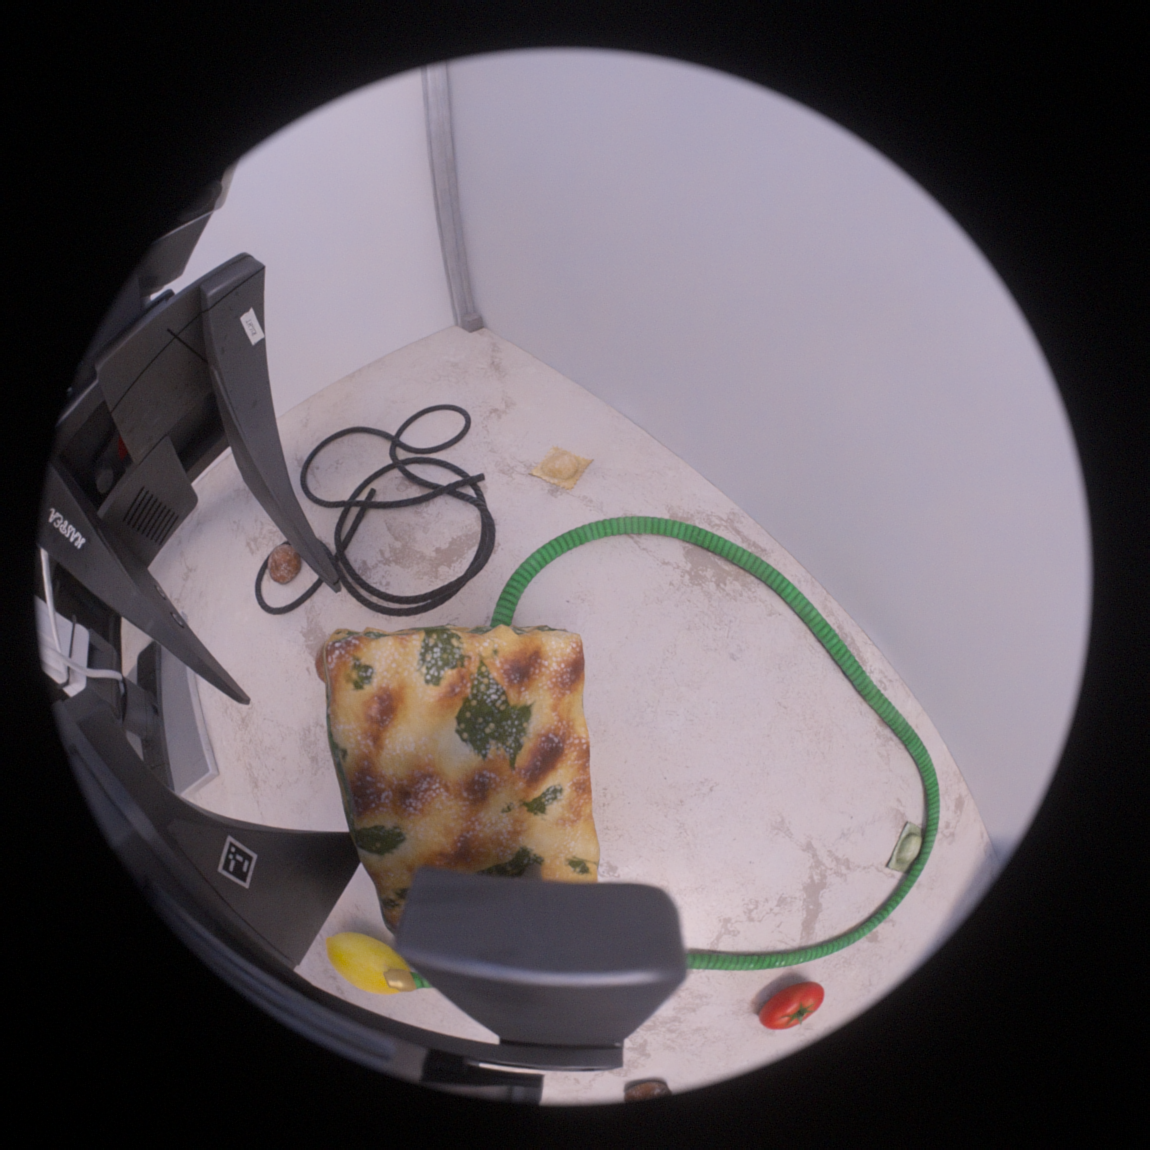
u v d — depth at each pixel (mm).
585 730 135
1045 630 109
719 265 240
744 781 269
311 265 380
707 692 308
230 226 207
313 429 504
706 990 169
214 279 51
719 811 259
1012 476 117
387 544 390
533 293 456
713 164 158
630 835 255
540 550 359
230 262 53
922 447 188
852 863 213
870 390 205
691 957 184
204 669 90
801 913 198
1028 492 106
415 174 344
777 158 114
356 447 471
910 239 88
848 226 124
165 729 260
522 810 120
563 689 132
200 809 55
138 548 90
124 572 61
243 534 410
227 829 57
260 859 64
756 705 299
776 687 305
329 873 93
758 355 273
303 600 354
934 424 169
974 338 96
